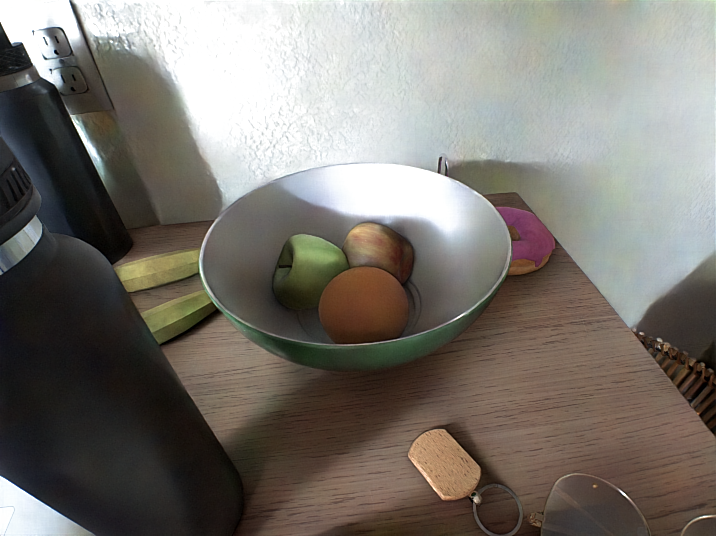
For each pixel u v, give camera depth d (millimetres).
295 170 518
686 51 458
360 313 286
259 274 368
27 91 341
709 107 508
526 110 492
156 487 161
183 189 520
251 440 284
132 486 151
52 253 118
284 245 360
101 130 459
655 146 541
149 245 491
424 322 339
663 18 432
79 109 436
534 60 453
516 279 404
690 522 212
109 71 419
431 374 321
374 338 290
